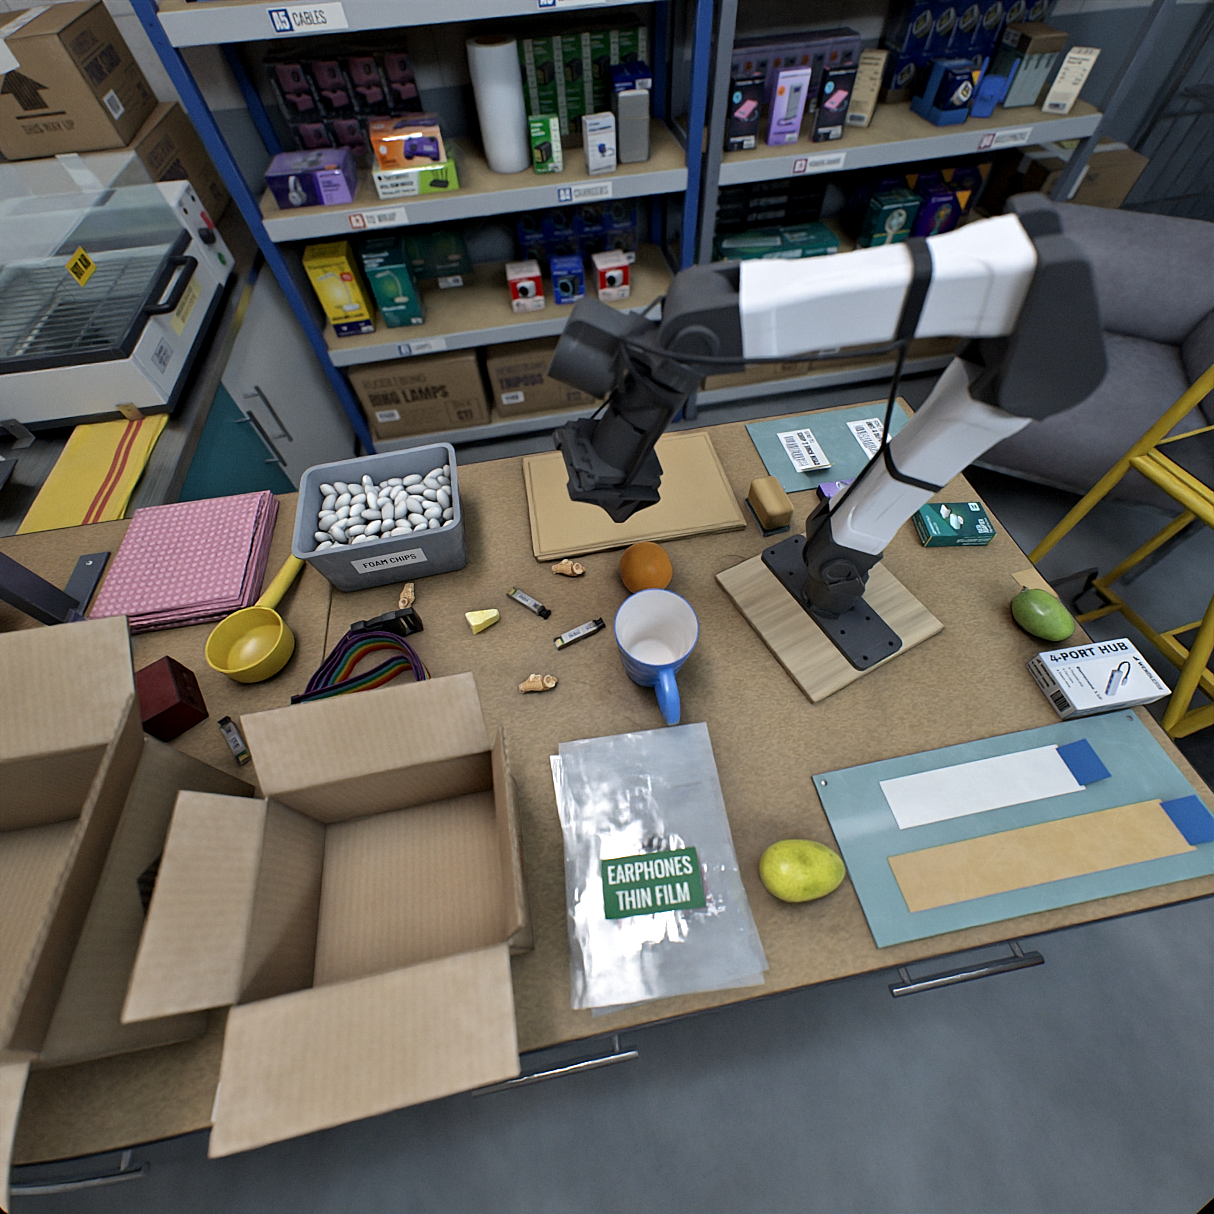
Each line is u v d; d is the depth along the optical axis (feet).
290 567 2.545
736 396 7.175
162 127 4.761
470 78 5.368
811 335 1.359
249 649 2.393
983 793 1.924
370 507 2.540
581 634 2.343
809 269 1.311
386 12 3.895
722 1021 3.790
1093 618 5.007
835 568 2.000
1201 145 7.171
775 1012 3.805
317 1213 3.363
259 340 4.808
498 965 1.374
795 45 5.246
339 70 4.761
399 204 4.818
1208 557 5.774
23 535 2.848
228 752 2.144
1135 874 1.770
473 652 2.352
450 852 1.895
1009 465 5.255
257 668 2.195
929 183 6.264
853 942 1.709
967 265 1.187
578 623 2.411
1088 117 5.263
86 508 3.196
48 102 4.098
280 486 4.734
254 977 1.446
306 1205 3.384
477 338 5.921
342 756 1.644
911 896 1.758
